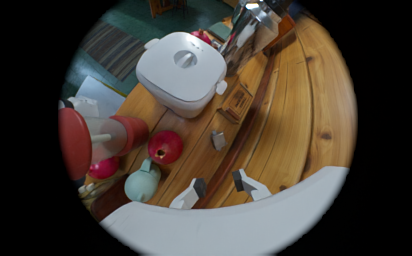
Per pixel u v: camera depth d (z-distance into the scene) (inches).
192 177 9.56
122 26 28.97
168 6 36.84
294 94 6.96
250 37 5.15
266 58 17.01
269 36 4.49
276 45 17.39
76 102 5.38
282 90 9.01
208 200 8.04
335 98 2.93
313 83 5.08
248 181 2.25
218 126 11.12
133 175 4.94
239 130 11.95
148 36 36.05
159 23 38.18
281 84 9.69
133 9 30.05
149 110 8.48
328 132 2.92
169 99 4.40
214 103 11.12
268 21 3.53
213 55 5.11
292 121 5.98
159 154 5.66
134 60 33.63
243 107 10.76
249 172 7.03
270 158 6.11
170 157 6.14
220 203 6.96
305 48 7.17
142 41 34.95
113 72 29.52
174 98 4.37
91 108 7.75
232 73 10.93
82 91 7.58
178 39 4.35
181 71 4.33
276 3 2.27
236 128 12.06
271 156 6.13
